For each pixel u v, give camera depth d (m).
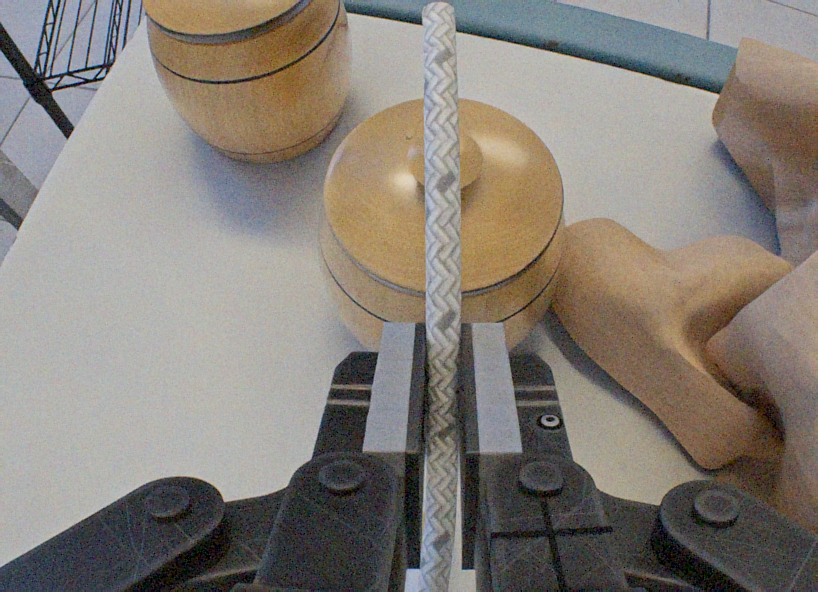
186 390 0.215
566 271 0.206
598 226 0.204
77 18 0.760
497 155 0.157
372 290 0.160
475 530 0.088
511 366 0.107
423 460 0.104
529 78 0.259
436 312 0.105
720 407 0.182
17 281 0.231
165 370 0.218
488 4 0.275
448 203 0.103
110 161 0.249
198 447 0.208
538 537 0.067
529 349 0.218
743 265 0.187
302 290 0.227
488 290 0.152
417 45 0.266
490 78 0.259
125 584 0.061
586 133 0.249
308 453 0.207
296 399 0.214
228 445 0.208
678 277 0.185
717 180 0.241
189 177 0.245
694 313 0.185
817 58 1.198
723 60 0.263
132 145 0.251
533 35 0.269
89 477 0.204
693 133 0.249
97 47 1.232
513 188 0.155
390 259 0.151
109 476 0.205
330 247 0.165
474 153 0.148
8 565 0.062
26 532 0.197
